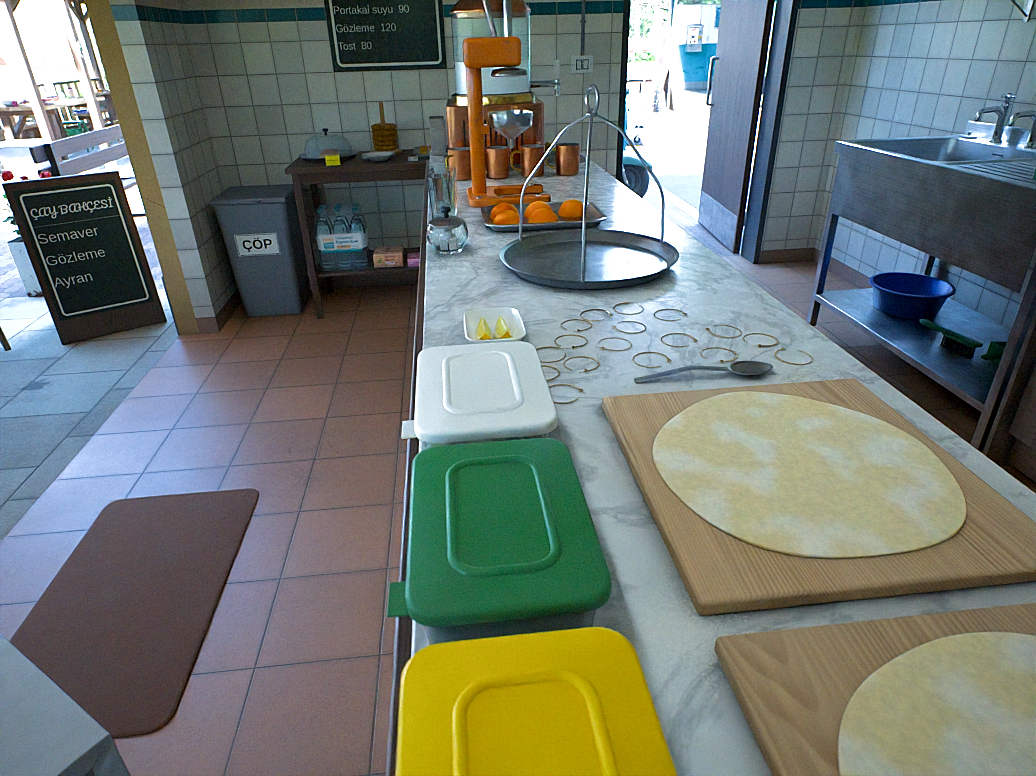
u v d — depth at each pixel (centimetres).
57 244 327.1
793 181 402.5
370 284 403.9
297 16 334.4
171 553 194.0
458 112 221.1
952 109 301.7
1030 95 261.5
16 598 180.3
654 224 159.8
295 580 183.8
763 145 399.9
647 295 116.1
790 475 64.7
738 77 421.8
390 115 360.7
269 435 252.7
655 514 61.1
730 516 59.4
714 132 472.8
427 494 52.5
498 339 93.7
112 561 191.6
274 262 349.8
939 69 307.8
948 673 44.3
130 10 276.1
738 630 50.4
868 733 40.7
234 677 155.9
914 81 324.4
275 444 246.9
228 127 354.8
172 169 306.5
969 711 41.9
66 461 240.2
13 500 220.0
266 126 356.6
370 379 292.8
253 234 341.3
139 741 142.1
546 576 44.2
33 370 309.9
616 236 145.4
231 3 328.8
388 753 46.0
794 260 427.1
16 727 51.7
